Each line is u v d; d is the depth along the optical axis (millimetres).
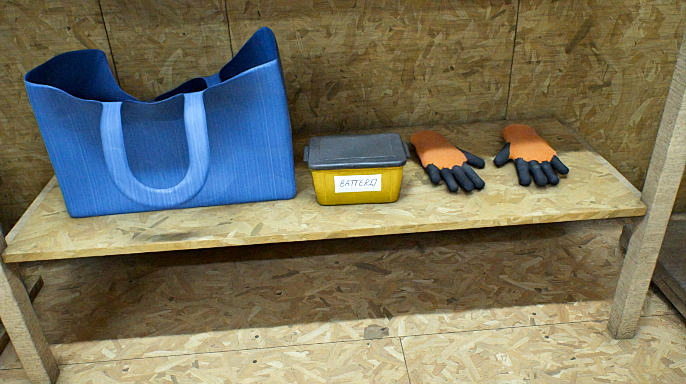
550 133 1297
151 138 1016
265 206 1062
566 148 1227
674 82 914
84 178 1021
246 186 1064
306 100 1314
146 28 1205
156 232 999
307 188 1116
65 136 971
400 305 1277
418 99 1334
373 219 1010
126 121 984
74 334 1235
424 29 1252
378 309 1268
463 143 1268
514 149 1168
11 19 1175
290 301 1303
